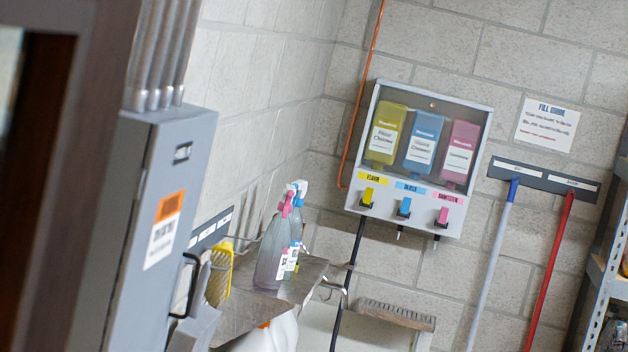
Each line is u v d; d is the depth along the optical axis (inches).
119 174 58.00
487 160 164.04
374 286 168.04
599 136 161.93
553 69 161.47
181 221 68.82
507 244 165.15
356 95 164.88
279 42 115.26
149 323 67.46
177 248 69.76
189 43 68.24
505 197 164.41
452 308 167.21
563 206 161.74
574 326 164.90
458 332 167.61
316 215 167.70
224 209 109.16
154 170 58.74
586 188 162.76
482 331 167.16
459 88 163.20
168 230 65.79
